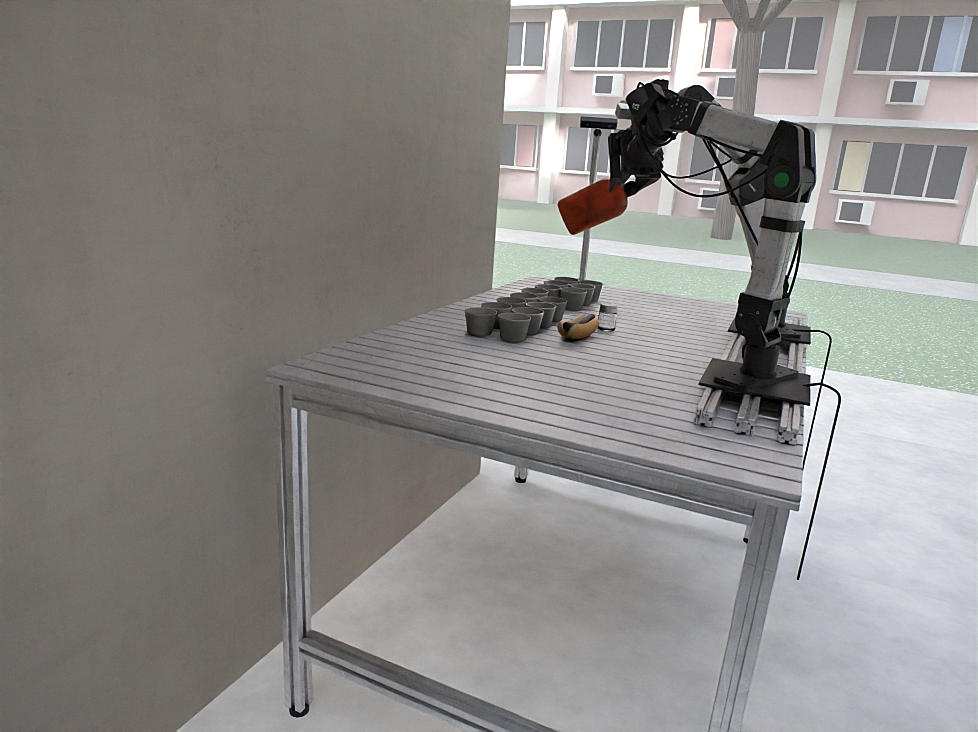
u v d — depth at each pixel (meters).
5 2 0.920
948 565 2.326
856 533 2.502
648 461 1.011
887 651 1.879
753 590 1.007
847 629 1.962
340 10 1.528
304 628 1.489
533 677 1.707
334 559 1.926
